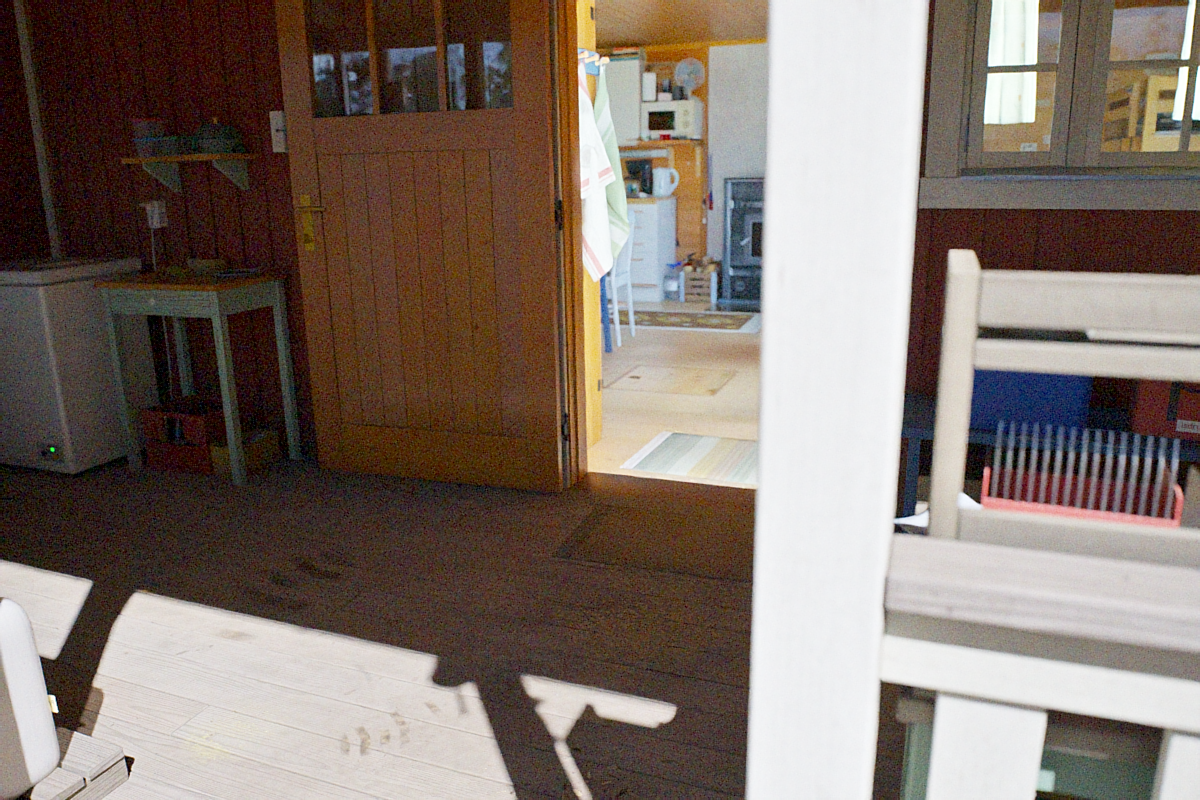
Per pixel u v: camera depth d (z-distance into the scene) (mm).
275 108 3398
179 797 1678
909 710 687
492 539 2853
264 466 3582
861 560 599
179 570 2668
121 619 2372
